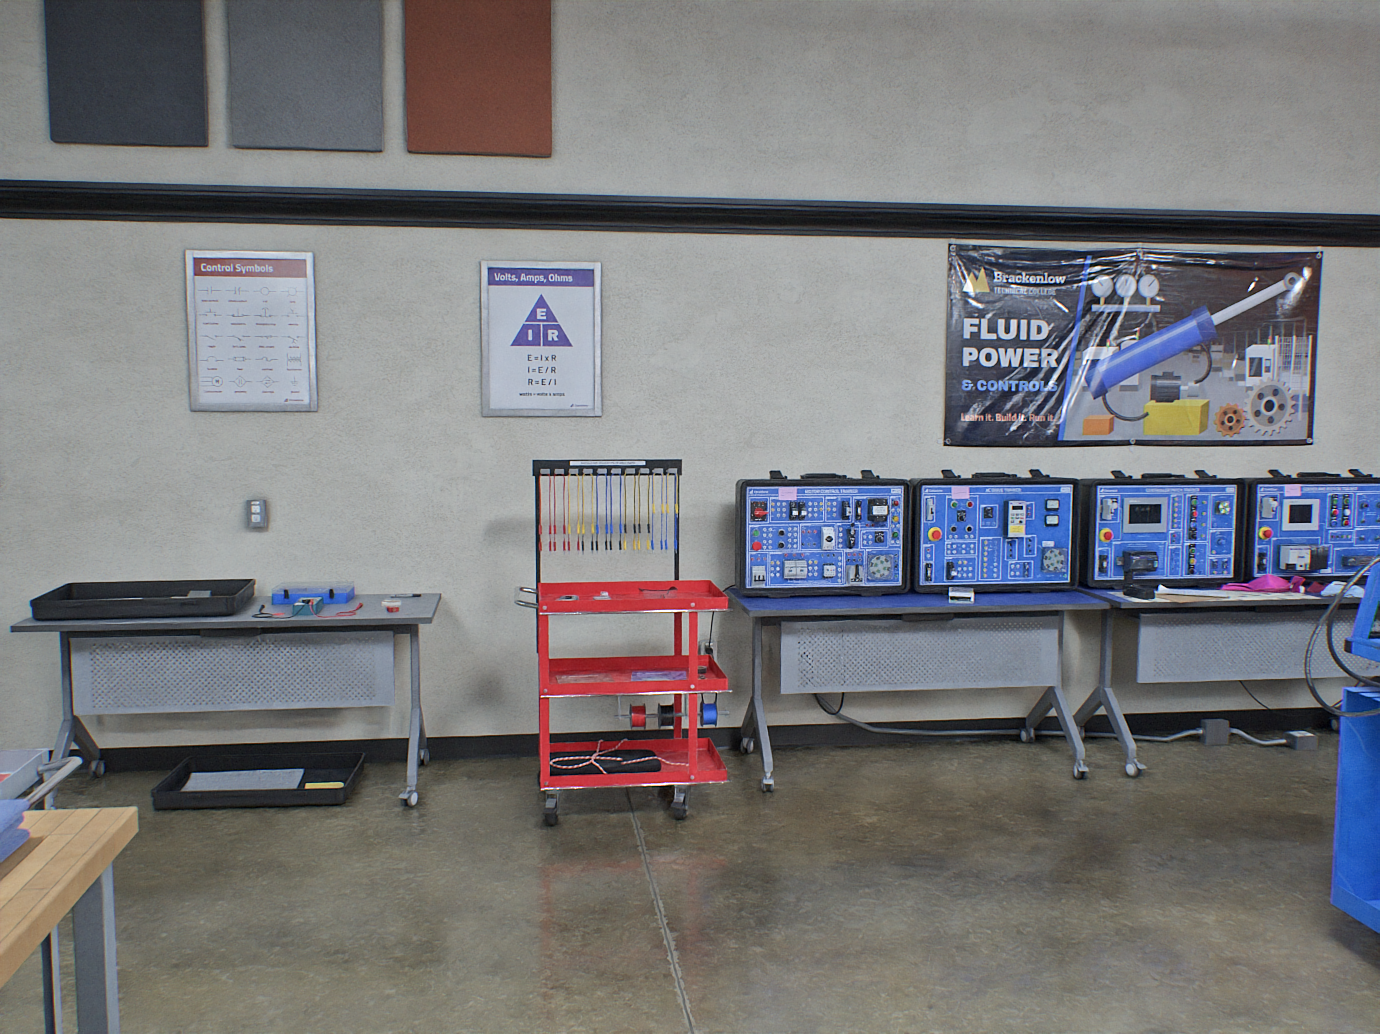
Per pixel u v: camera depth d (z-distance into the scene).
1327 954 3.614
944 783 5.198
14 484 5.163
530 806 4.890
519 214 5.307
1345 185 5.848
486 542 5.455
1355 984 3.430
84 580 5.238
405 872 4.210
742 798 4.996
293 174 5.197
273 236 5.210
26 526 5.185
